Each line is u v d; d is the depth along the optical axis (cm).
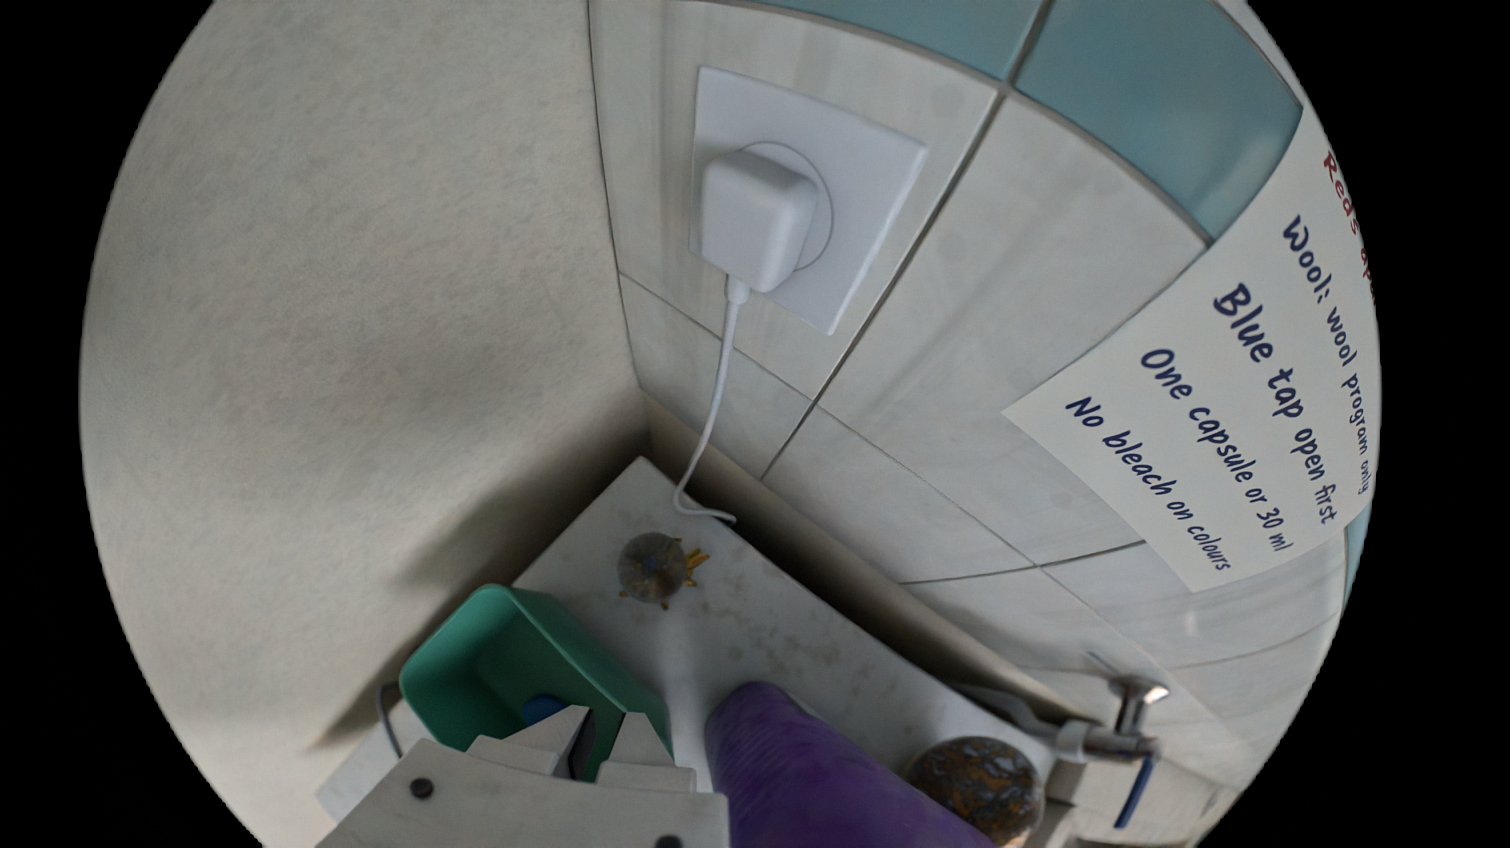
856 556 31.3
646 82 11.5
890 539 23.5
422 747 5.7
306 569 12.8
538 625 18.7
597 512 32.1
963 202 8.3
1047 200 6.8
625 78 11.8
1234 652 6.6
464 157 11.1
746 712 19.7
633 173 15.5
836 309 13.5
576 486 38.3
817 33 7.3
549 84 11.7
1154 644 11.4
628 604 28.3
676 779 7.3
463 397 18.4
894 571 26.6
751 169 9.9
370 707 22.9
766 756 13.5
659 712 20.3
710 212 11.1
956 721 24.6
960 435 13.7
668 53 10.1
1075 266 7.2
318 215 7.7
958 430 13.6
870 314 13.1
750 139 10.7
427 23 6.6
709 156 12.2
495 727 18.7
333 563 14.6
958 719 24.7
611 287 23.8
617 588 28.9
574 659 18.1
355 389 12.3
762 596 30.0
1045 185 6.6
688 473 33.8
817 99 8.7
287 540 11.3
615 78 12.0
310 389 10.3
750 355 19.7
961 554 19.0
